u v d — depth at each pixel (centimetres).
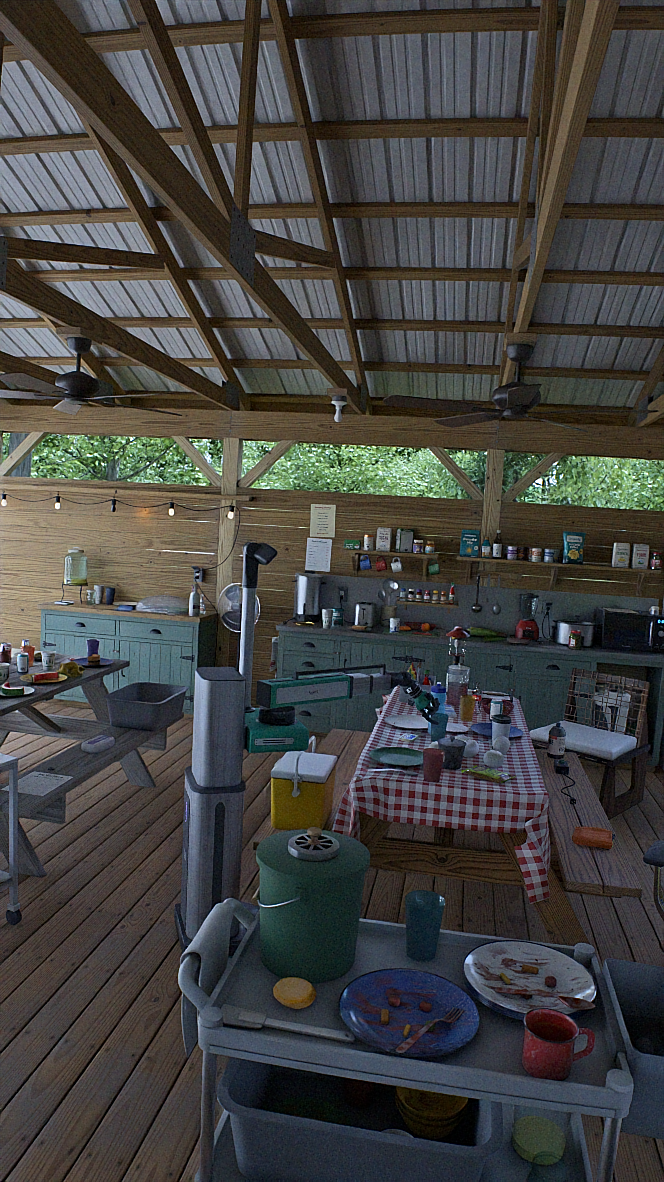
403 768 309.3
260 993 141.0
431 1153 126.4
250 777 508.3
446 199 429.1
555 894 307.0
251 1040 124.8
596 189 408.9
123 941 299.7
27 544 700.2
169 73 209.8
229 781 276.0
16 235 500.3
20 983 266.5
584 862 299.2
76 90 163.0
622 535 609.4
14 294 331.0
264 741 277.4
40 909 319.1
